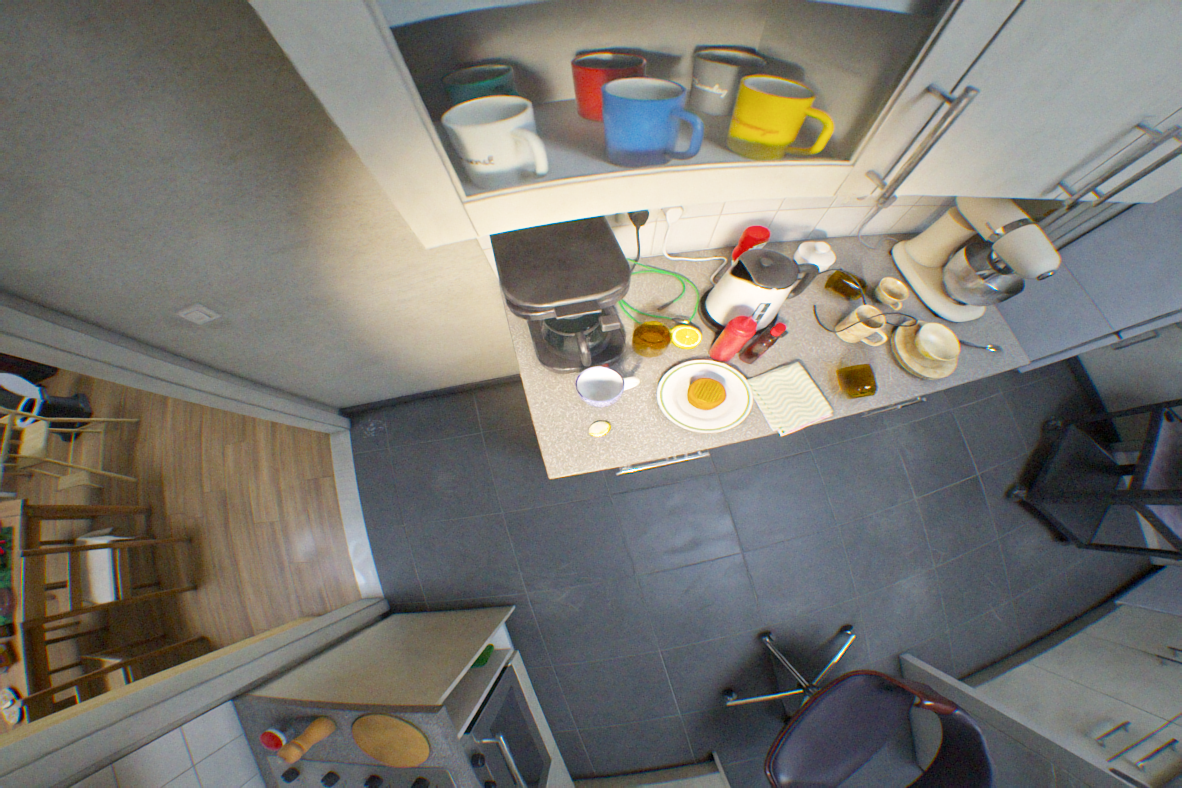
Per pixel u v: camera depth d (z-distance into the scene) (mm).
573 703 1268
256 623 1423
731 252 943
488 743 705
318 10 113
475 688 915
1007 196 366
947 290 825
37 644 783
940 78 190
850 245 941
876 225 909
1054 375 1635
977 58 167
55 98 208
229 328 846
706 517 1550
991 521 1401
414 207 299
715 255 941
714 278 916
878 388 793
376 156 232
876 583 1370
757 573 1445
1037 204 1541
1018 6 119
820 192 358
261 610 1450
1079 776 390
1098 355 1451
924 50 168
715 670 1292
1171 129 181
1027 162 291
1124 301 966
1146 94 168
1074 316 1215
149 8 173
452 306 1038
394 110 196
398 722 569
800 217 847
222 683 590
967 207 650
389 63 159
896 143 276
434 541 1571
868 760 720
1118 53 135
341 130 200
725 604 1406
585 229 577
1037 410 1574
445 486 1658
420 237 342
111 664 934
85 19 156
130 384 778
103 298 562
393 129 212
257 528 1611
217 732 495
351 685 722
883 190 314
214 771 425
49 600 1420
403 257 774
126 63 212
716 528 1530
